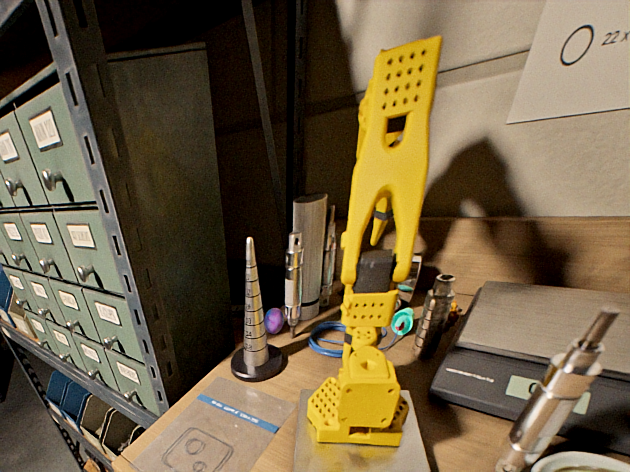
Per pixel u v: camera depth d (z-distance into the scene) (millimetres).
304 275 505
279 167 624
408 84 246
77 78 282
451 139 447
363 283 299
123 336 505
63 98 319
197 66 405
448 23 398
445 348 426
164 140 403
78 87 287
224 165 702
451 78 421
